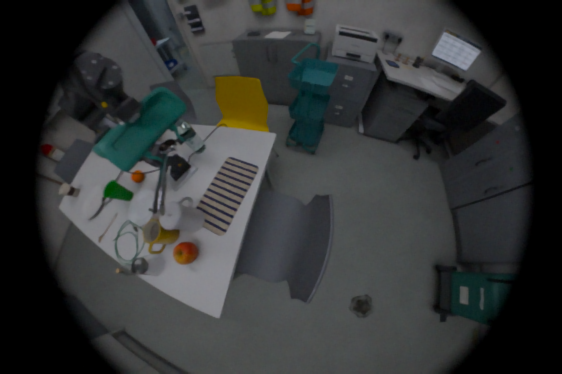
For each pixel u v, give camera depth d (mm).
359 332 818
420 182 1311
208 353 760
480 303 474
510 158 605
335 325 853
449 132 974
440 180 1316
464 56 752
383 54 1098
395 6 763
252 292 967
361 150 1480
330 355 760
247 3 1001
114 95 154
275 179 1351
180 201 401
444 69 1038
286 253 677
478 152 897
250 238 715
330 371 705
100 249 1046
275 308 919
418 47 983
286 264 644
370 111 1439
